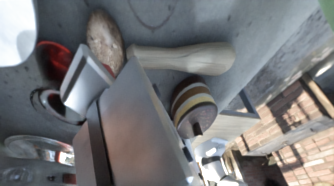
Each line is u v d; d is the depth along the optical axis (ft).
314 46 2.679
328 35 2.520
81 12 0.347
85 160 0.166
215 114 0.607
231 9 0.401
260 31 0.473
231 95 0.758
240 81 0.673
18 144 0.755
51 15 0.342
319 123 3.595
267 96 3.898
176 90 0.623
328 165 4.393
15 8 0.239
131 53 0.422
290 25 0.474
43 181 0.588
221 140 1.976
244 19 0.431
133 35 0.414
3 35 0.268
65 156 0.937
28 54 0.304
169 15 0.386
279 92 3.836
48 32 0.370
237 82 0.675
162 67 0.479
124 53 0.422
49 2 0.322
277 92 3.819
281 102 3.858
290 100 3.665
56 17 0.347
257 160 9.087
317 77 3.542
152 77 0.559
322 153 4.492
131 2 0.348
